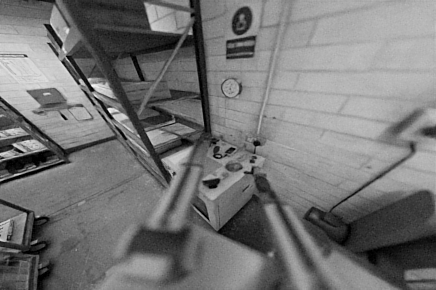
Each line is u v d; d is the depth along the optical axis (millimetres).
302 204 1099
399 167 578
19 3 1590
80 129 2554
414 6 374
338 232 747
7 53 1696
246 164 975
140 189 1764
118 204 1580
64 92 2184
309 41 554
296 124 774
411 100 464
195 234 327
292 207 1203
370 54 468
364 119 571
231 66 849
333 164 758
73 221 1419
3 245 954
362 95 536
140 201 1605
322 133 710
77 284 1001
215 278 352
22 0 1593
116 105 883
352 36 473
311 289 245
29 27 1706
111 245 1215
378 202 709
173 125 1449
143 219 1414
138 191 1736
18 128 1782
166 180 1285
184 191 425
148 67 1565
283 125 831
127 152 2551
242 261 380
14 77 1811
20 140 1904
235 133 1174
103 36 720
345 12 457
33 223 1332
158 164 1117
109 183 1874
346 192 796
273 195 494
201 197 898
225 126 1216
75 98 2300
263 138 966
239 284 341
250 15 635
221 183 827
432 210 427
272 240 378
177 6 685
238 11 658
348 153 678
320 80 596
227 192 845
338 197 849
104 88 1221
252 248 1161
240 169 926
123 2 612
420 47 401
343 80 548
